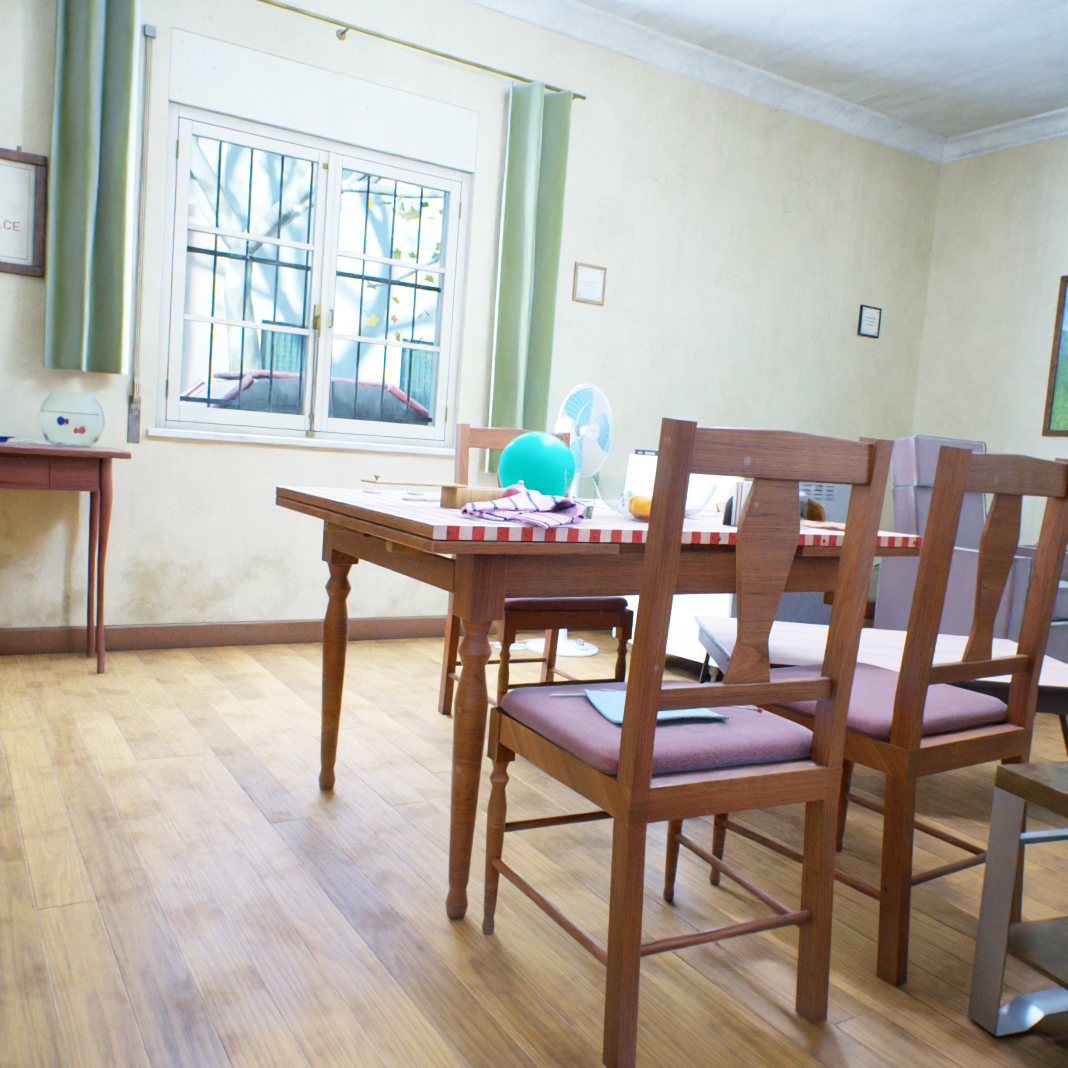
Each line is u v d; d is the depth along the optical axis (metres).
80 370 3.598
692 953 1.801
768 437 1.424
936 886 2.176
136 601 3.791
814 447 1.467
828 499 4.477
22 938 1.679
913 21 4.326
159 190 3.668
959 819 2.614
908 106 5.332
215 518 3.913
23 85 3.403
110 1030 1.447
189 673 3.510
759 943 1.858
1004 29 4.336
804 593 4.183
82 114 3.382
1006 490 1.758
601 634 4.852
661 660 1.399
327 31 3.926
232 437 3.877
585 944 1.522
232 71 3.759
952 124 5.553
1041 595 1.913
